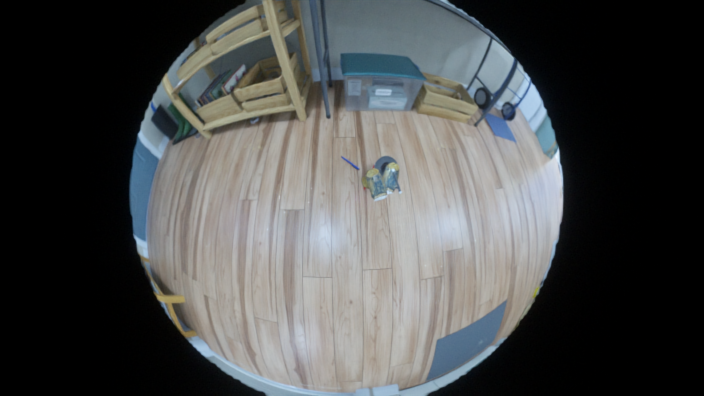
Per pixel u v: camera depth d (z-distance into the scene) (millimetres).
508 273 445
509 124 820
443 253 520
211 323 386
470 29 304
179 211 590
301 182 634
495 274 459
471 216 566
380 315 451
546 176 643
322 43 641
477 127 760
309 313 457
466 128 749
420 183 624
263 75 743
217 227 566
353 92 798
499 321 333
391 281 495
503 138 745
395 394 195
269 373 309
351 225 569
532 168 664
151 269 385
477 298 433
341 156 663
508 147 717
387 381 308
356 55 624
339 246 543
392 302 467
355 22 508
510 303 365
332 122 749
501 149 705
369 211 587
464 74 716
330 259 528
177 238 533
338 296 481
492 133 752
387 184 603
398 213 582
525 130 838
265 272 508
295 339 412
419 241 542
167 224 558
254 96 583
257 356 353
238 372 242
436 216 573
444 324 411
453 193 605
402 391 229
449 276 486
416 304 458
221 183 643
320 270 514
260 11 195
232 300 455
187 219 575
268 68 751
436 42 547
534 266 401
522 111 959
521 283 393
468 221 559
